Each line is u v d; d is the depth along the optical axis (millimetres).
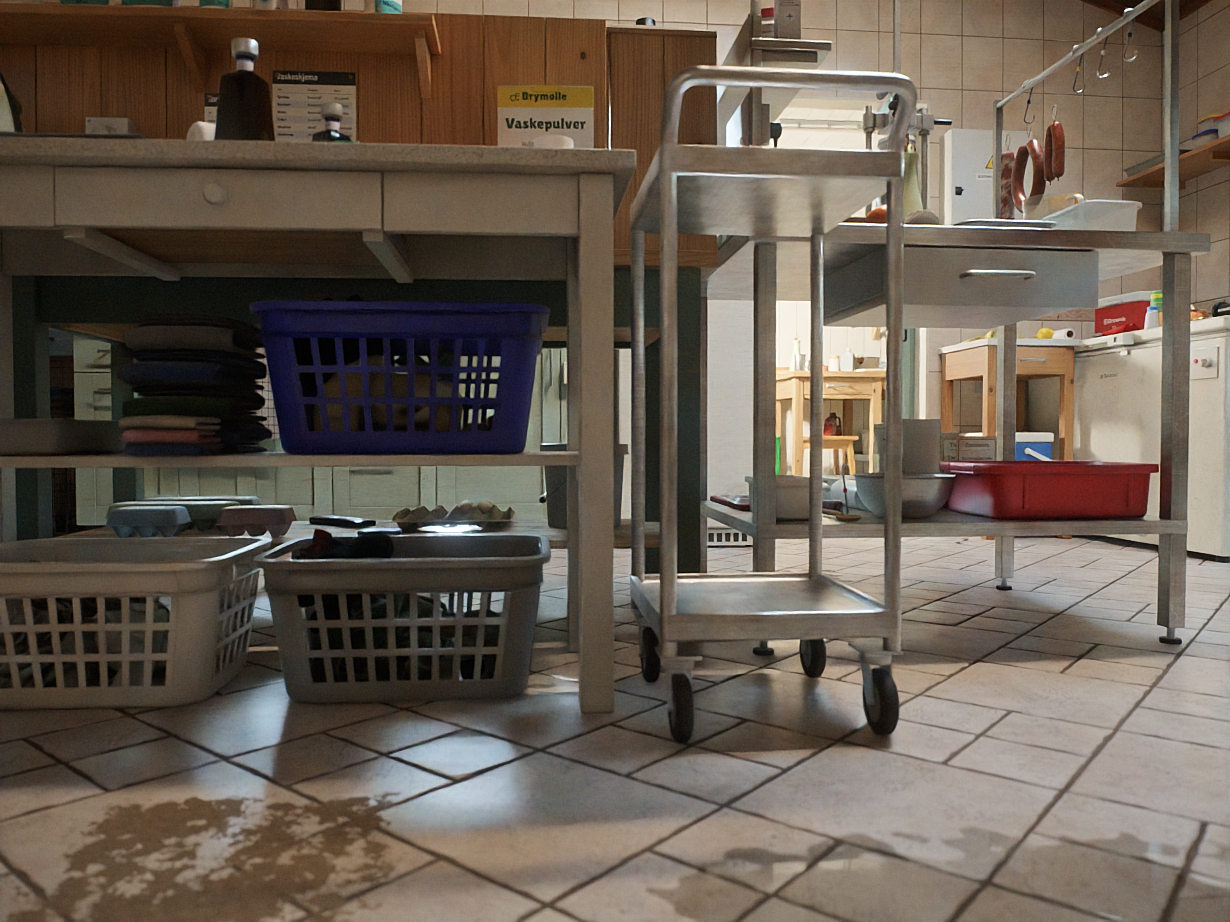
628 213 2014
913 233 1864
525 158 1424
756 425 1880
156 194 1421
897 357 1365
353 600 1580
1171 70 1925
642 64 2007
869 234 1855
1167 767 1238
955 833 1038
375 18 1764
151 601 1486
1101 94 4446
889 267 1366
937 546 3749
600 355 1477
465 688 1557
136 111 1871
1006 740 1361
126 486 2421
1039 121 4421
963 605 2442
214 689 1583
